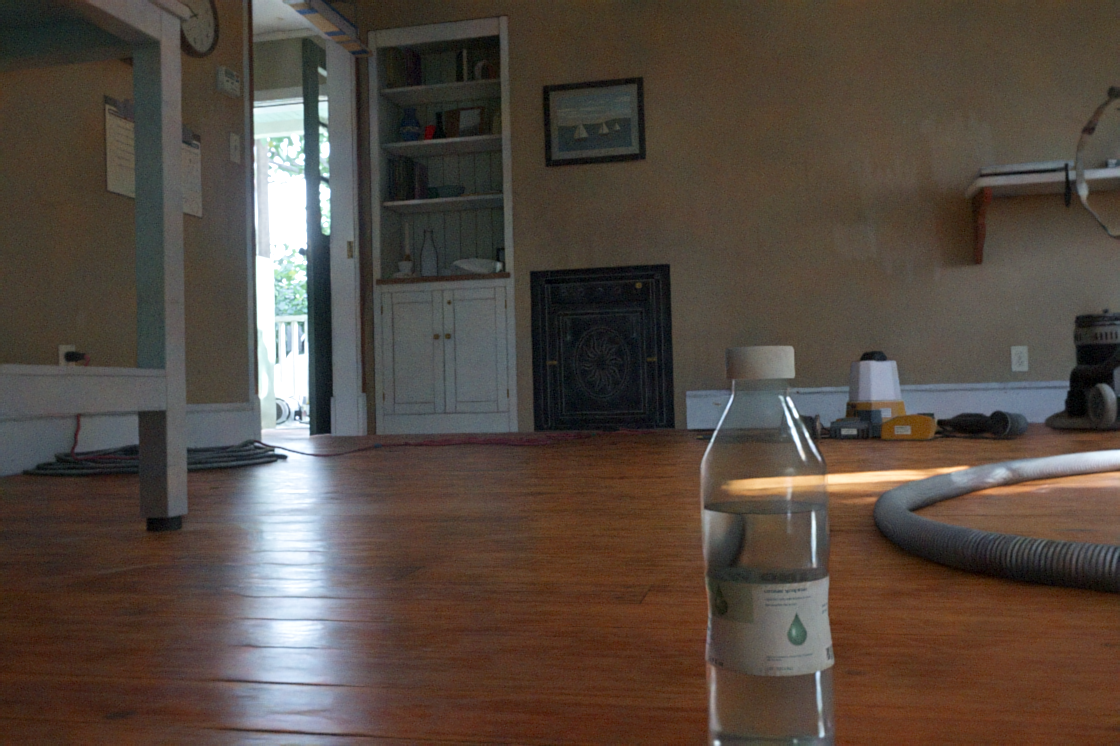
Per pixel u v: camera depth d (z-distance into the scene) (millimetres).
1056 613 813
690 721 572
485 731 564
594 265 5036
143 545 1347
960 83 4683
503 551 1213
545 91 5069
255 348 4154
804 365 4805
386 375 5263
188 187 3757
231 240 4051
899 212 4728
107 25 1440
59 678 698
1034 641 728
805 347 4806
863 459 2572
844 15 4803
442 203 5379
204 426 3782
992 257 4635
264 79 6434
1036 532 1252
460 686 653
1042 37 4611
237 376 4062
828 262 4792
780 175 4850
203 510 1768
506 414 5119
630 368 4981
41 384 1247
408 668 700
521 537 1329
